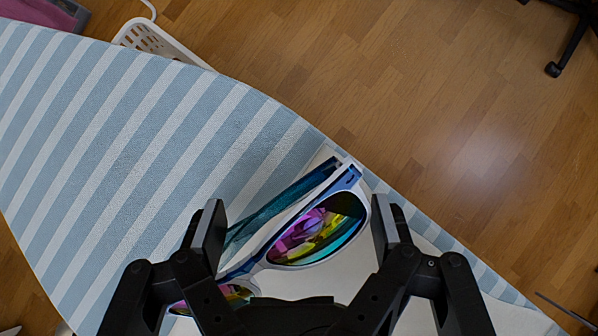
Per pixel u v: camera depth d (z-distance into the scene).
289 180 0.341
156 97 0.340
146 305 0.142
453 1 1.211
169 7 1.230
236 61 1.232
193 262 0.140
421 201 1.236
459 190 1.233
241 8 1.226
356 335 0.103
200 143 0.341
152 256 0.346
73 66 0.341
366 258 0.341
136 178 0.343
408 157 1.232
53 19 0.602
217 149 0.341
